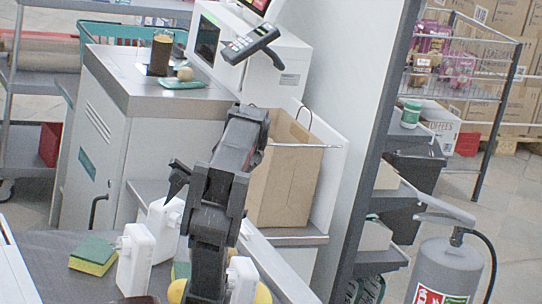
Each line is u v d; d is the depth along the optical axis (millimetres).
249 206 3057
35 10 7103
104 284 1995
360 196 3128
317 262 3356
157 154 3180
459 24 5479
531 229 5118
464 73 5135
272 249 2253
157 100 3109
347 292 3391
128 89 3108
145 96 3087
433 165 4441
